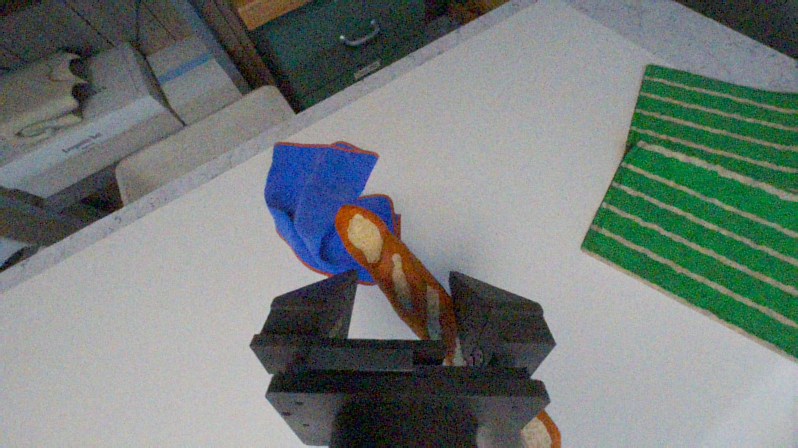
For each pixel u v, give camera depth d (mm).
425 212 341
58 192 826
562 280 295
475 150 371
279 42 618
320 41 669
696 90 374
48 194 817
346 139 397
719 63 397
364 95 432
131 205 386
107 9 843
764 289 272
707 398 245
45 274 352
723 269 282
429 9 1500
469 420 97
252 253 339
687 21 436
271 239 344
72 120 737
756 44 405
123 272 343
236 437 264
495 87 412
